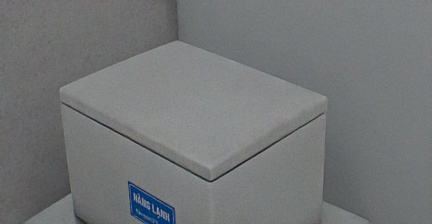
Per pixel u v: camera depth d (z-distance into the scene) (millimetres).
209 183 884
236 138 925
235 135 931
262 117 971
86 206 1102
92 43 1344
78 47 1321
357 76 1242
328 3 1229
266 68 1367
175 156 908
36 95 1275
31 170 1311
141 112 983
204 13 1420
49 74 1285
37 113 1288
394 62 1187
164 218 968
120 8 1375
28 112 1272
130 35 1414
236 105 1000
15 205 1304
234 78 1071
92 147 1035
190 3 1435
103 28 1355
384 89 1216
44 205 1357
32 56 1247
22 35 1219
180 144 913
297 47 1303
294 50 1310
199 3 1420
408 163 1236
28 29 1226
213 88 1043
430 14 1117
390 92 1211
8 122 1244
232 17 1377
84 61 1341
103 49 1369
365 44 1210
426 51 1143
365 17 1192
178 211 943
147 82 1060
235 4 1362
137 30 1426
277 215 1012
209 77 1074
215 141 919
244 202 943
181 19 1466
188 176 904
